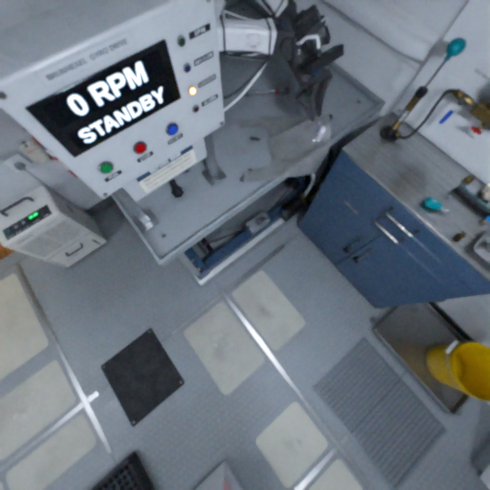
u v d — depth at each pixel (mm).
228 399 1453
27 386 1473
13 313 1613
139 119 499
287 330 1579
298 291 1664
